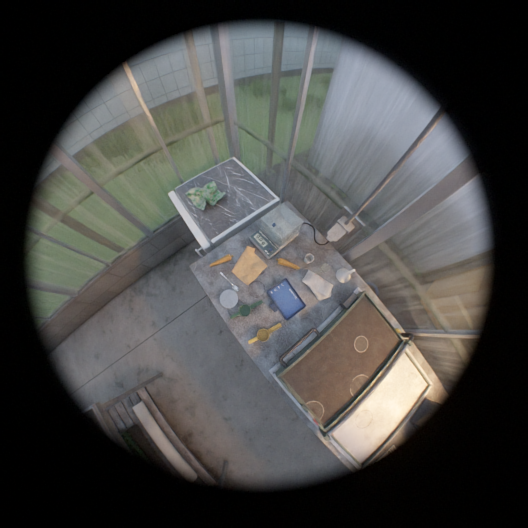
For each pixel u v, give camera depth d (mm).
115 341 1392
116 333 1423
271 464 1024
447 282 1395
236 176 1053
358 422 532
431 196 337
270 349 670
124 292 1583
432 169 1033
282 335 692
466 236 1025
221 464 1013
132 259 1360
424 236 1433
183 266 1705
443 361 1306
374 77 924
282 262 782
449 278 1416
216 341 1449
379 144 1312
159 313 1523
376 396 571
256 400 1264
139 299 1564
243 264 795
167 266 1701
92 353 1320
